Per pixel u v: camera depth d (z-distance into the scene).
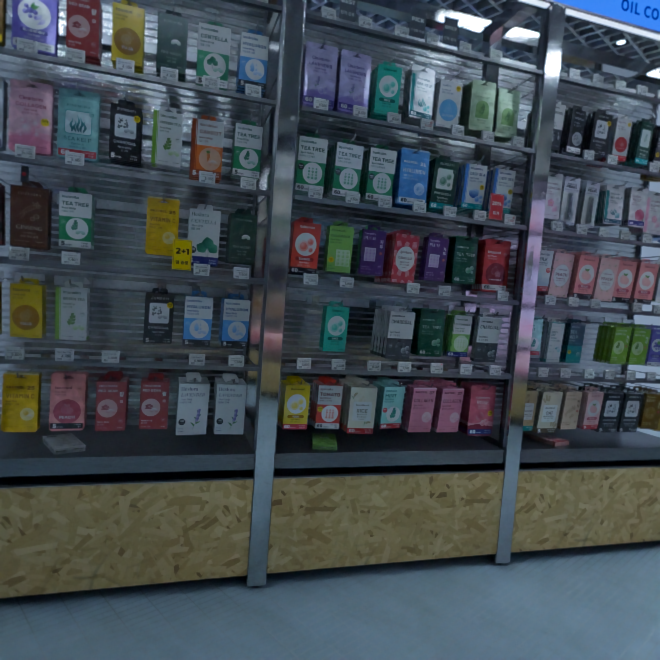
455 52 1.682
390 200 1.664
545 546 1.962
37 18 1.391
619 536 2.066
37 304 1.458
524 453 1.916
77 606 1.489
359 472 2.075
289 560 1.662
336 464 1.699
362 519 1.726
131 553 1.515
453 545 1.841
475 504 1.853
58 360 1.418
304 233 1.667
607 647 1.485
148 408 1.574
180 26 1.491
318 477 1.666
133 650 1.326
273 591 1.634
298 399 1.700
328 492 1.682
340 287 1.635
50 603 1.494
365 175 1.735
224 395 1.625
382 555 1.760
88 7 1.422
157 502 1.525
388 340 1.778
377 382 1.874
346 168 1.686
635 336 2.090
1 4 1.366
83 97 1.446
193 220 1.557
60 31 1.656
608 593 1.778
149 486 1.514
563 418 2.022
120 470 1.501
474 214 1.758
